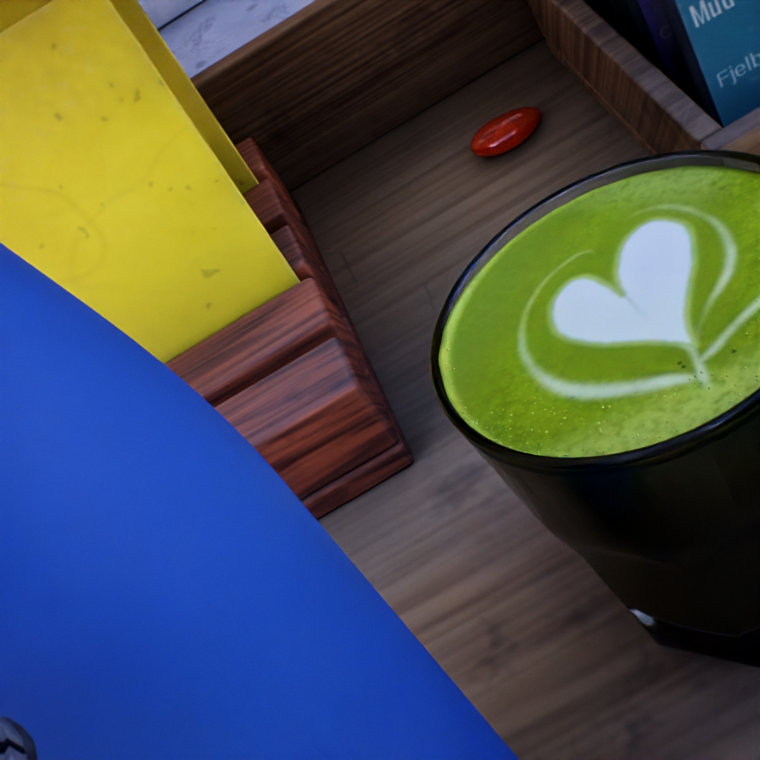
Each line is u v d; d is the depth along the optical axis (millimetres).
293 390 380
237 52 494
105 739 153
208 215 408
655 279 265
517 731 317
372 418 378
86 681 150
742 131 354
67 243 405
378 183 504
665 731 299
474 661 336
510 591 345
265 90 500
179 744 159
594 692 314
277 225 451
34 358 147
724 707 296
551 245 288
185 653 157
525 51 520
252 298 422
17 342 146
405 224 478
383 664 191
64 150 392
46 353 149
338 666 180
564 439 248
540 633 332
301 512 187
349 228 493
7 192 395
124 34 381
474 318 283
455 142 499
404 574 366
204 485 163
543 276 282
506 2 505
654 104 385
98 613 149
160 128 394
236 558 164
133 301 416
